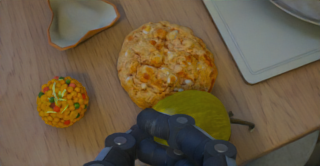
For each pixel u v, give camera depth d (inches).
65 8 17.28
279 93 17.20
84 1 17.14
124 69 16.24
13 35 16.90
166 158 11.14
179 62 16.17
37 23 17.20
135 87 15.92
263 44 17.63
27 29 17.06
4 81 16.19
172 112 13.88
